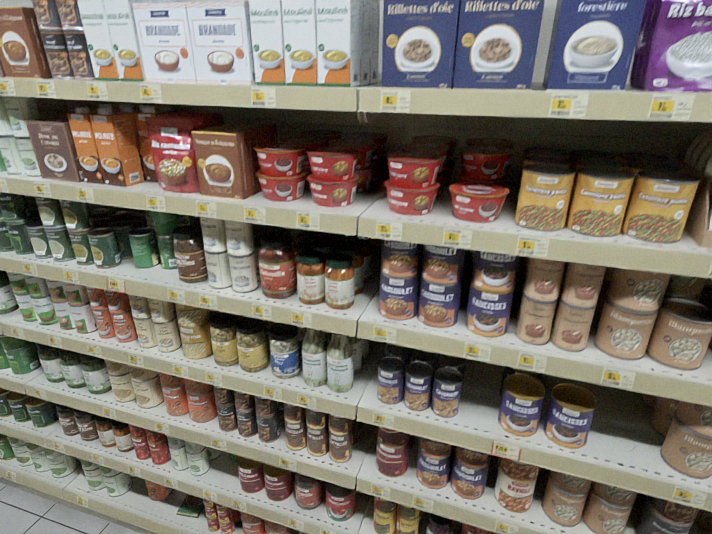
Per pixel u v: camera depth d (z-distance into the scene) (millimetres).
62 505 2045
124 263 1436
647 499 1150
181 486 1662
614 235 895
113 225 1445
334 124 1414
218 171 1115
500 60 825
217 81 1020
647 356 992
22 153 1311
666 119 750
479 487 1268
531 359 1003
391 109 885
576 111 787
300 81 961
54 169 1289
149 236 1377
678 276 978
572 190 996
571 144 1220
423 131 1330
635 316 934
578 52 784
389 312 1121
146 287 1311
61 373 1732
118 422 1743
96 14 1055
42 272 1431
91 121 1184
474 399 1260
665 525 1110
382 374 1209
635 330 946
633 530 1205
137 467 1712
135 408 1613
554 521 1220
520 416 1113
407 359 1277
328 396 1269
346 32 893
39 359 1832
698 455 1006
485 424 1174
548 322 1005
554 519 1218
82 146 1226
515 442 1118
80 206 1354
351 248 1206
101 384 1666
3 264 1478
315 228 1046
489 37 816
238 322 1340
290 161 1076
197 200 1129
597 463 1062
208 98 1005
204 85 999
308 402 1281
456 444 1163
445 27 832
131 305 1422
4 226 1489
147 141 1242
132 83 1057
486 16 805
